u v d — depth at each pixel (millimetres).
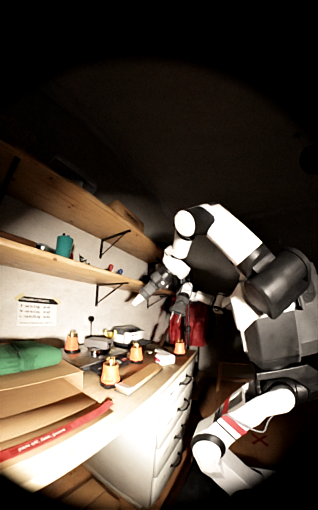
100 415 261
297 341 300
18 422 185
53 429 195
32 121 557
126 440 465
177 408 544
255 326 370
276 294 254
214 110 747
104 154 1112
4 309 518
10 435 149
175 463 530
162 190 1785
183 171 1448
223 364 1946
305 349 292
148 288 630
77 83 578
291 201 1512
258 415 316
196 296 993
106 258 1083
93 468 526
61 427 204
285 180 1224
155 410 434
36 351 339
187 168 1399
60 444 165
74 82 567
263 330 356
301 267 237
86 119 870
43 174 451
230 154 1126
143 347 908
